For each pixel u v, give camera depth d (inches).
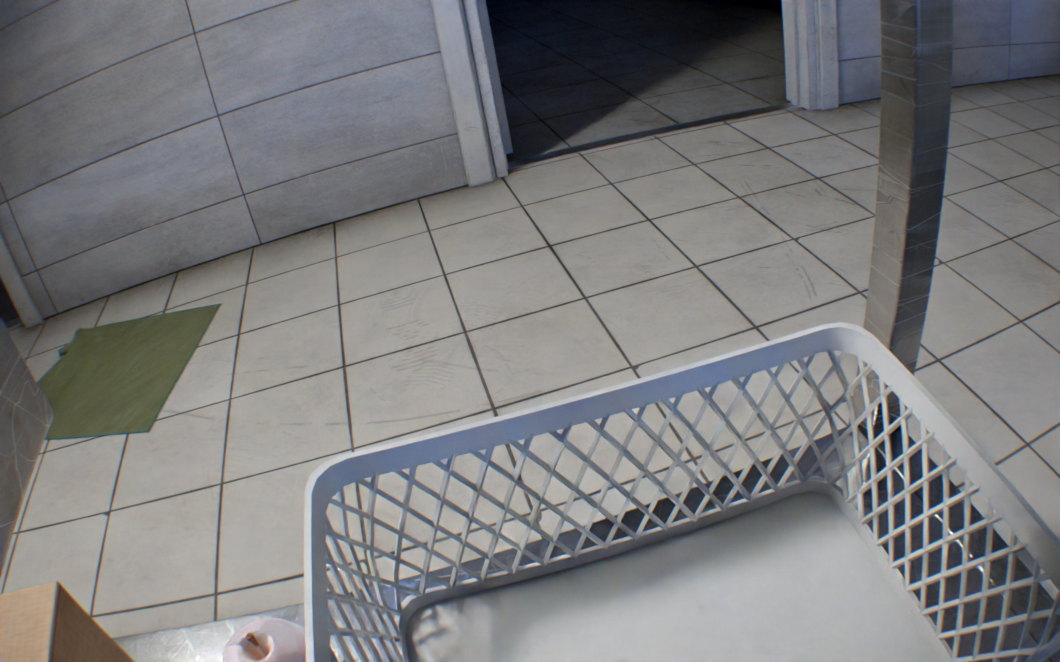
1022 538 10.67
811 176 57.19
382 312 49.10
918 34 13.22
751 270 46.38
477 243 55.45
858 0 65.22
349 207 63.29
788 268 45.91
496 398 39.59
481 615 17.20
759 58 90.63
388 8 54.93
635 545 18.25
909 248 16.37
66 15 45.94
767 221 51.65
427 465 35.90
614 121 74.73
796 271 45.46
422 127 61.35
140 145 54.25
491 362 42.42
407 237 58.41
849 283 43.35
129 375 47.48
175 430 41.20
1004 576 14.84
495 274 51.00
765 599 16.15
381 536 32.22
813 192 54.66
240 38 52.49
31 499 36.83
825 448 20.22
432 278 51.96
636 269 48.66
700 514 18.36
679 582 17.12
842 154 60.34
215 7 50.39
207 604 29.43
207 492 36.09
